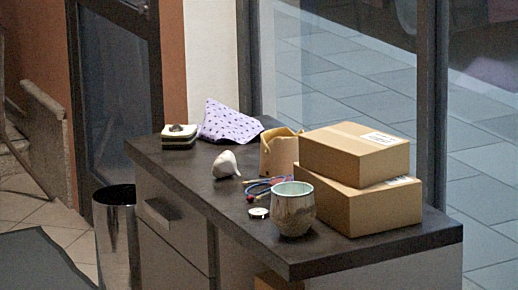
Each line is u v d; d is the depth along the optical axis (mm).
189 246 3076
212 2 4063
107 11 4676
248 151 3196
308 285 2582
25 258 4895
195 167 3093
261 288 2904
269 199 2881
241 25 4079
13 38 5876
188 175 3041
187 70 4078
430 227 2702
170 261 3207
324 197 2726
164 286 3274
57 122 5356
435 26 3148
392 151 2702
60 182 5448
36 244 5025
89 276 4743
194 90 4105
